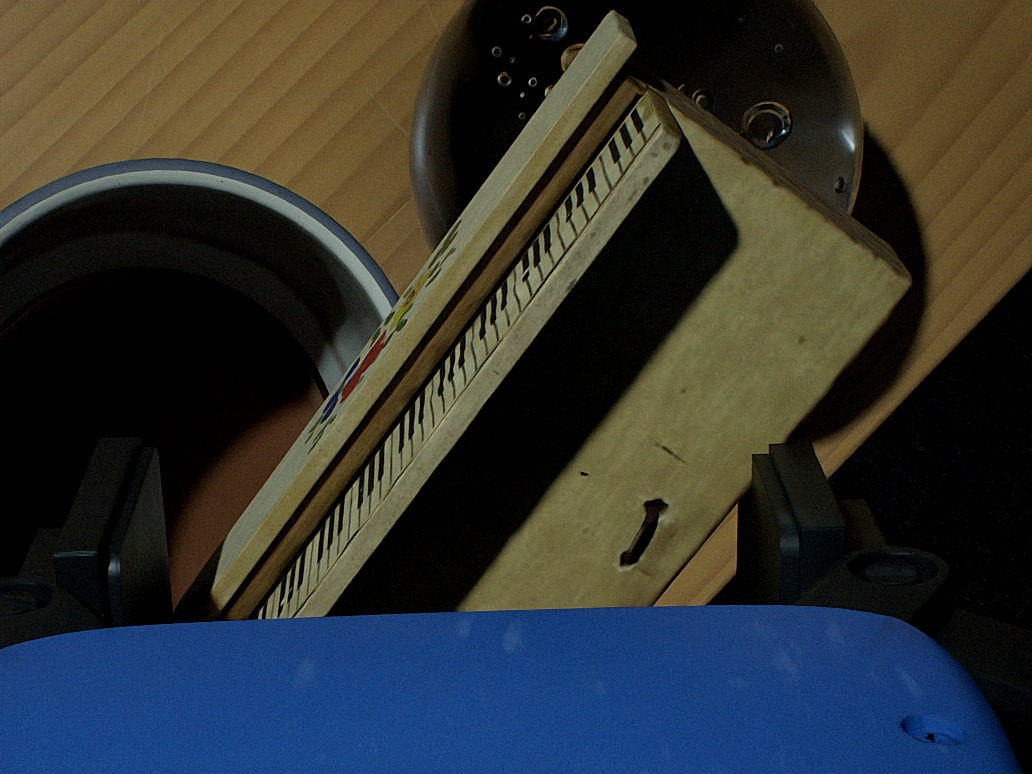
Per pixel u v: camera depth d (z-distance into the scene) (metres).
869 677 0.198
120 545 0.251
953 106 0.445
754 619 0.212
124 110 0.418
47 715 0.198
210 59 0.421
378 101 0.426
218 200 0.345
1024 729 0.226
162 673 0.204
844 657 0.202
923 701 0.194
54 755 0.190
